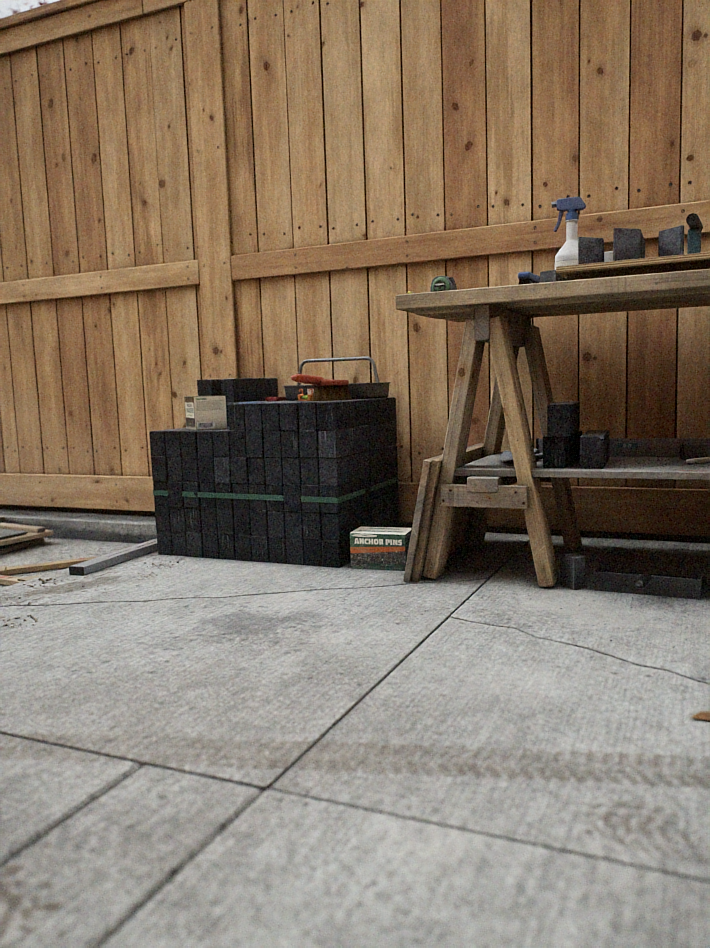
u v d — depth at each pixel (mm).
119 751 1141
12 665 1522
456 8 2414
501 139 2408
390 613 1785
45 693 1373
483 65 2403
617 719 1193
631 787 995
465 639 1587
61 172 3122
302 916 770
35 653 1589
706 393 2262
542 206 2384
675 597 1831
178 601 1946
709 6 2139
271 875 837
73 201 3115
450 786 1012
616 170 2286
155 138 2921
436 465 1989
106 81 2981
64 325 3214
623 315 2327
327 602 1893
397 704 1276
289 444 2259
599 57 2267
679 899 777
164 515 2478
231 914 777
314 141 2663
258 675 1426
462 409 1969
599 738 1132
